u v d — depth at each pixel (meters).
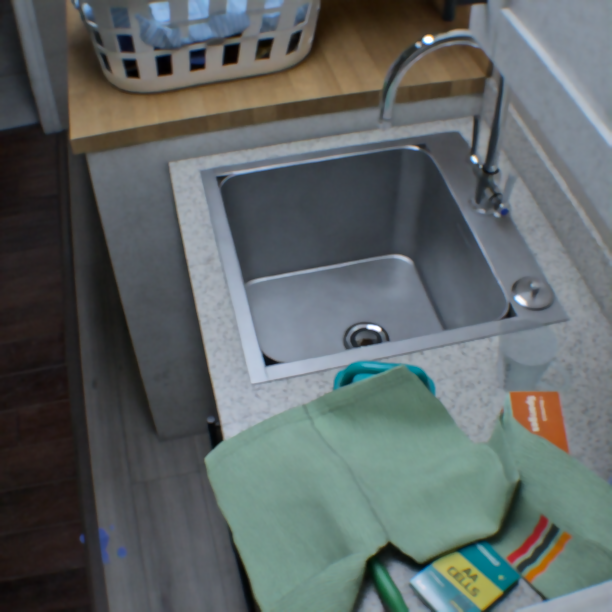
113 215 1.574
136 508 2.054
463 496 1.045
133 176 1.516
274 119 1.495
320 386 1.183
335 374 1.196
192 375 2.002
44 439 2.185
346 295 1.651
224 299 1.290
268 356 1.216
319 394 1.174
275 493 1.050
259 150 1.526
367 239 1.676
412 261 1.706
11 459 2.143
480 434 1.127
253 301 1.643
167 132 1.459
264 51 1.488
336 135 1.553
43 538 1.995
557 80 0.656
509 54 0.734
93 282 2.555
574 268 1.328
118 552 1.974
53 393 2.284
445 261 1.530
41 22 2.714
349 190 1.572
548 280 1.311
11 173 2.911
